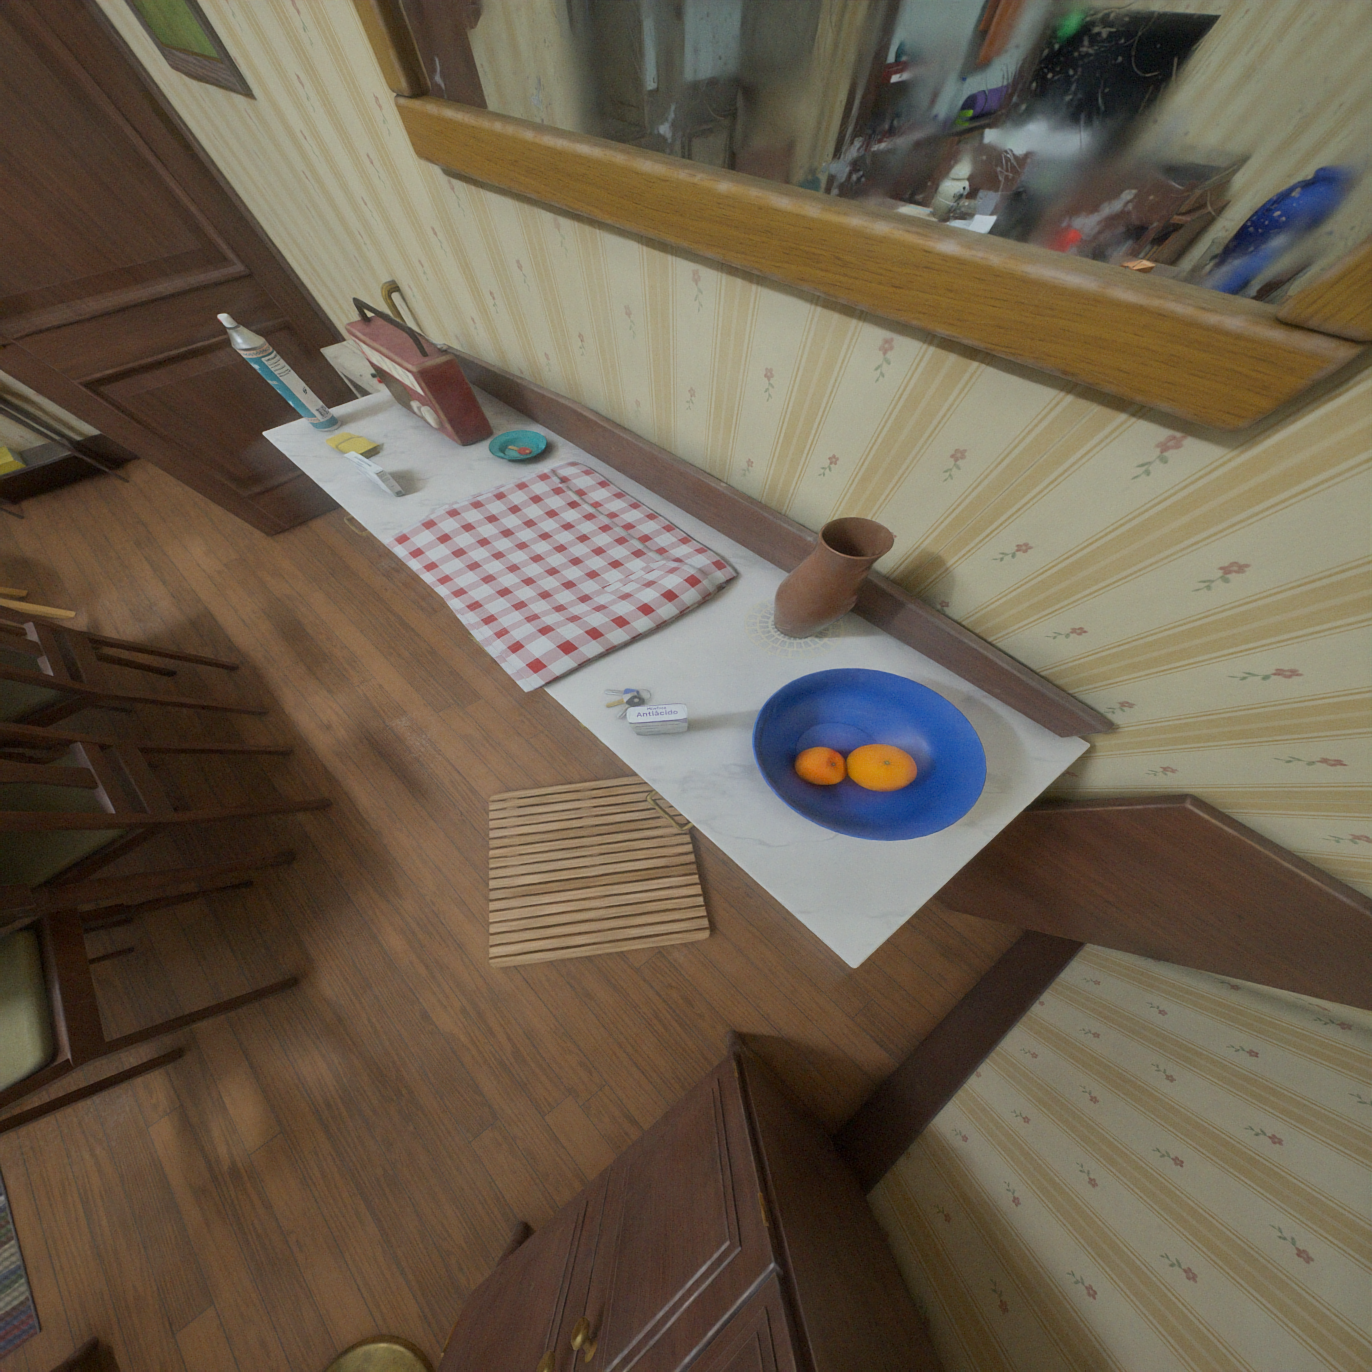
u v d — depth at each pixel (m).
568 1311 0.632
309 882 1.256
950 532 0.458
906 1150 0.861
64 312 1.148
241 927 1.205
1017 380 0.322
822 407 0.448
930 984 1.111
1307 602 0.307
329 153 0.697
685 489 0.669
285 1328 0.869
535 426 0.845
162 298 1.224
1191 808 0.495
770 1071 1.038
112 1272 0.909
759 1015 1.089
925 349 0.347
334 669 1.593
